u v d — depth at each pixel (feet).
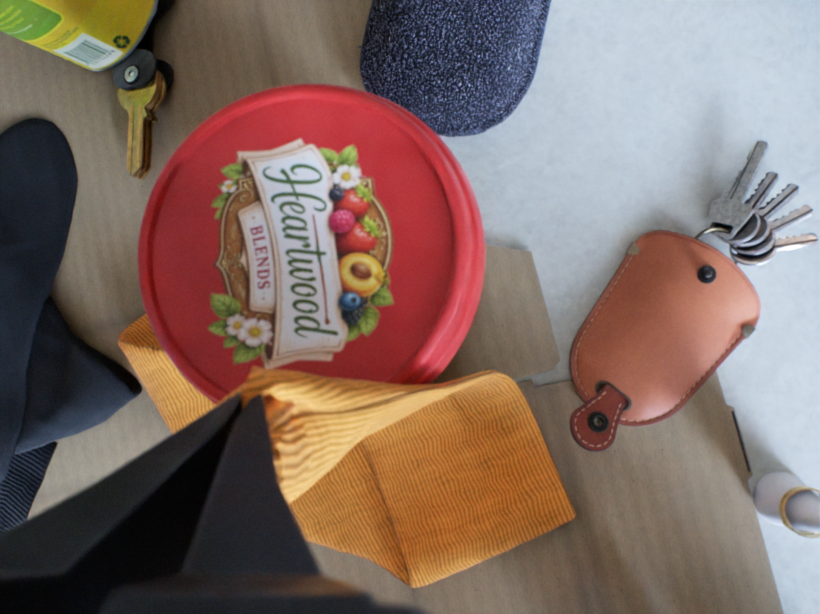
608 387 0.892
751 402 0.889
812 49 0.917
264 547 0.240
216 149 0.632
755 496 0.872
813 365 0.881
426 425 0.913
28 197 1.062
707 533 0.874
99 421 0.974
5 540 0.245
